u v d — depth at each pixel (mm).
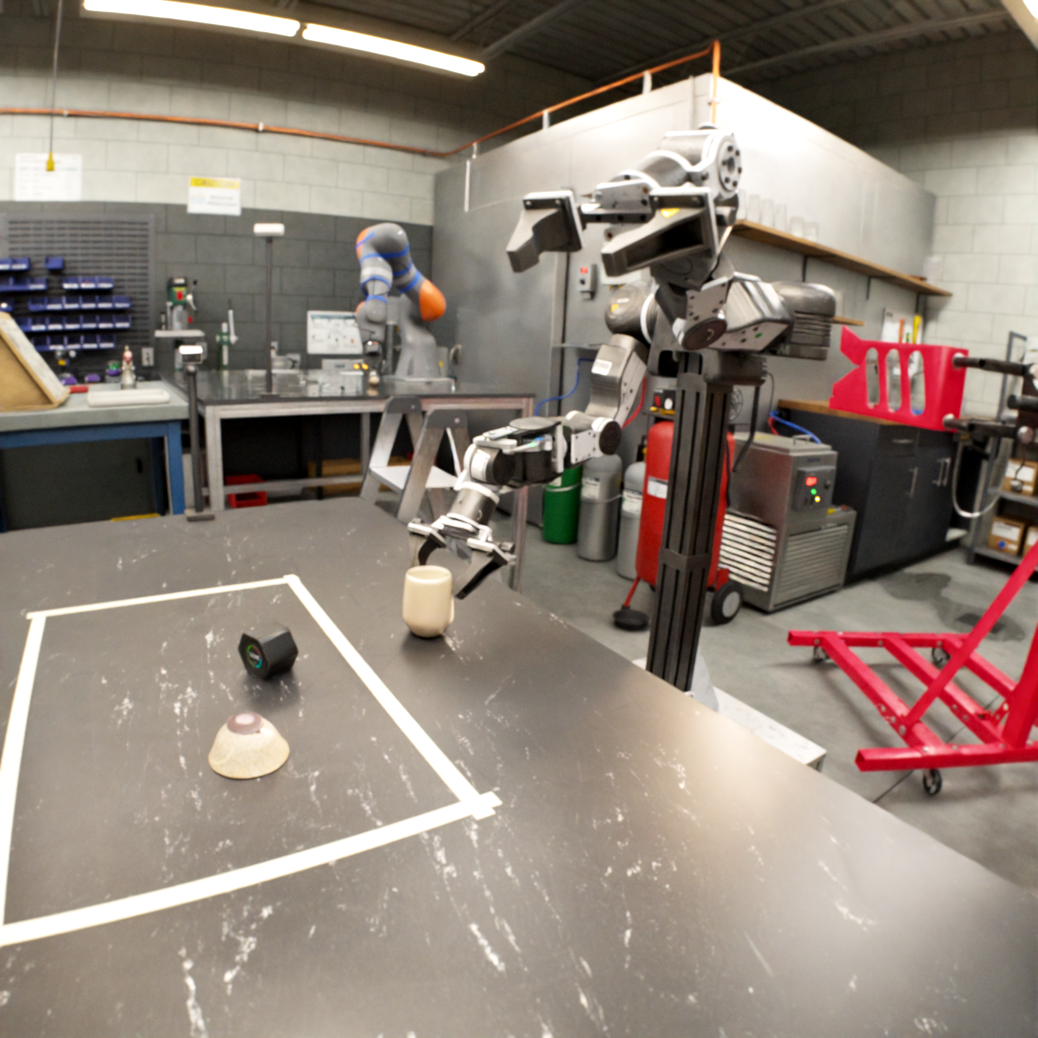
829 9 3525
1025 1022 316
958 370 1580
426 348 3150
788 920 427
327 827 510
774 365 3384
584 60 4967
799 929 418
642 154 3089
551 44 4678
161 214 3929
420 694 728
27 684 664
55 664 715
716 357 890
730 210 403
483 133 5003
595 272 3497
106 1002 325
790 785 585
